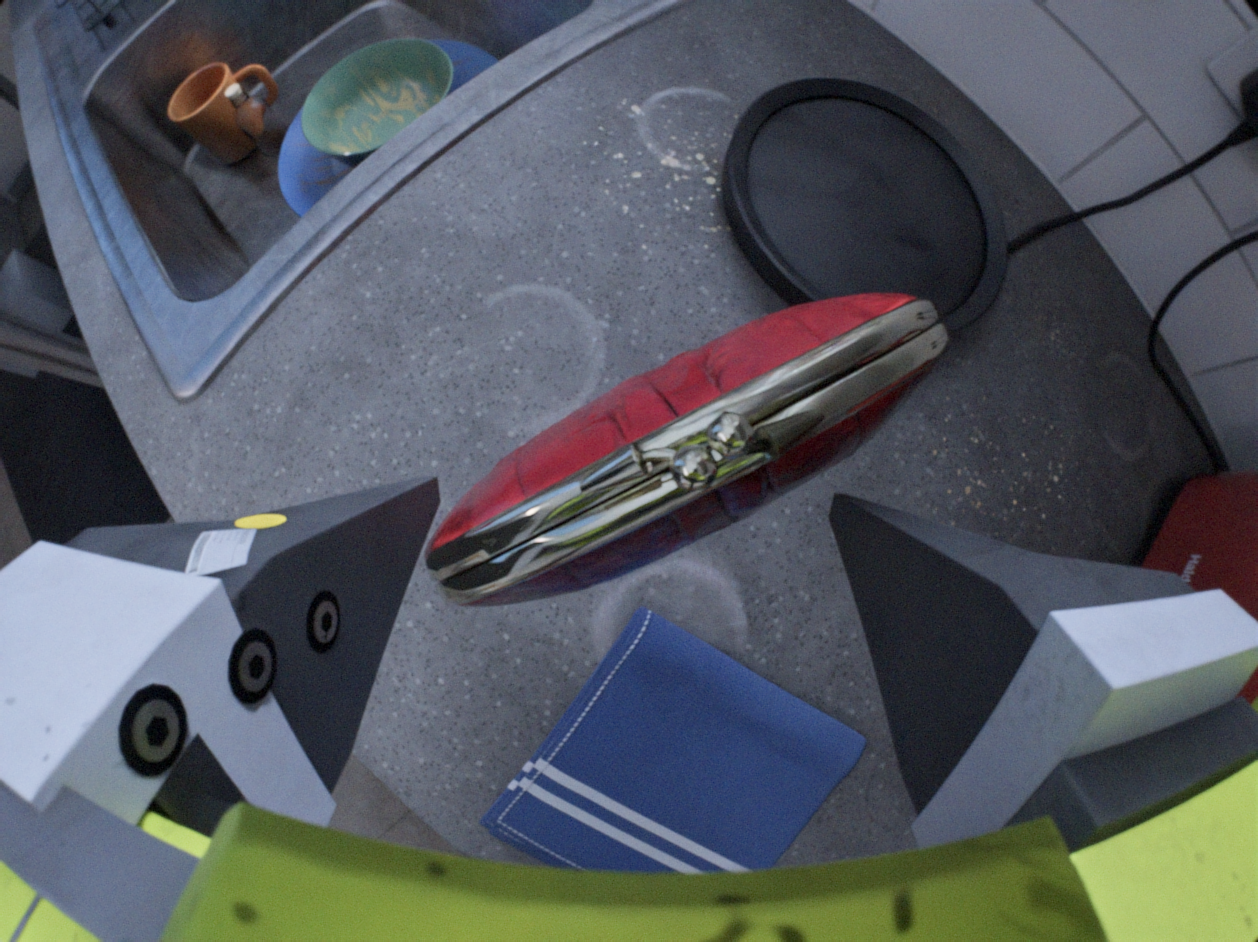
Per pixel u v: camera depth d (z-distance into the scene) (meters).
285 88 0.443
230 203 0.430
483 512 0.078
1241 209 0.159
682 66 0.273
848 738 0.239
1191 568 0.202
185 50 0.330
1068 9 0.170
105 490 0.886
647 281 0.261
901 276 0.249
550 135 0.266
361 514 0.071
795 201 0.251
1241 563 0.167
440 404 0.253
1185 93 0.145
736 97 0.272
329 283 0.255
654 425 0.069
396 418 0.251
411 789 0.237
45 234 0.924
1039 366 0.267
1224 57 0.104
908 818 0.244
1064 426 0.265
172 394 0.247
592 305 0.259
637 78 0.271
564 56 0.267
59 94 0.259
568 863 0.230
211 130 0.371
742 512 0.080
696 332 0.260
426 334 0.255
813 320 0.076
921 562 0.066
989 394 0.264
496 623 0.246
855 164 0.254
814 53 0.279
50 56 0.264
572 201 0.263
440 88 0.405
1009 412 0.264
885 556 0.078
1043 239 0.275
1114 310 0.274
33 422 0.886
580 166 0.265
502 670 0.244
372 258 0.257
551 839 0.231
